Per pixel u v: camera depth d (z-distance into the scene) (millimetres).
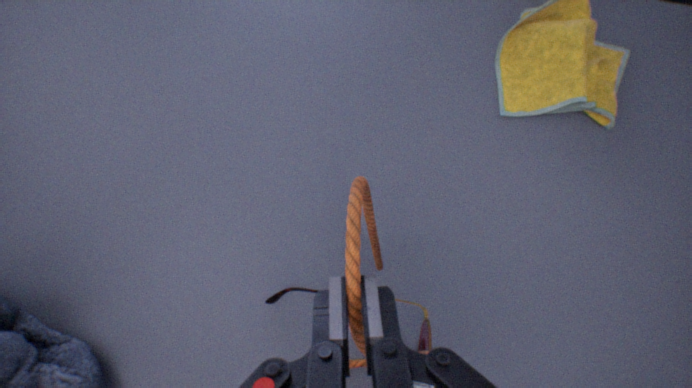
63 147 515
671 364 365
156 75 543
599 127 454
